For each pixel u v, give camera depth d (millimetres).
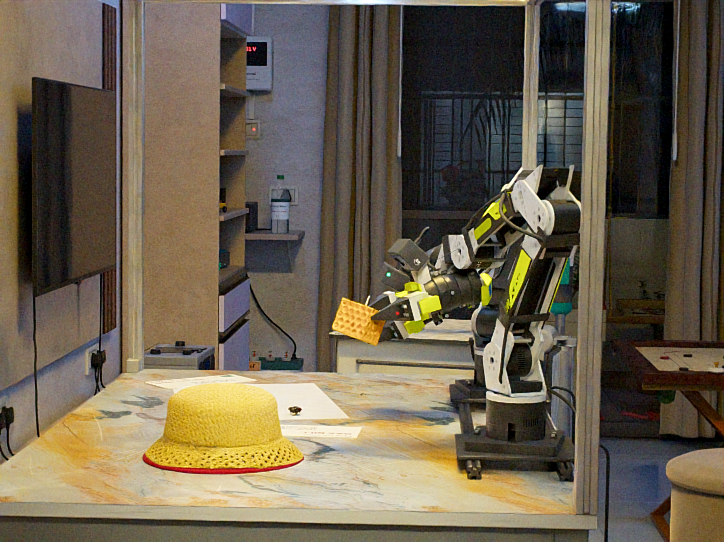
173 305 5398
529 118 3275
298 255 7061
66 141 4189
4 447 3968
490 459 2324
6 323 3883
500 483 2258
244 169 6111
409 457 2441
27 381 4186
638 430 7092
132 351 3345
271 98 7007
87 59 4747
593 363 2052
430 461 2412
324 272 6955
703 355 5328
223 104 6093
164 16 5316
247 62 6899
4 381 3874
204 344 5405
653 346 5541
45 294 4274
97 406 2881
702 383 4744
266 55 6893
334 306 6876
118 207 5374
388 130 6904
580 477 2065
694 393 4848
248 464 2312
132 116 3303
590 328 2055
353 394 3063
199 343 5405
